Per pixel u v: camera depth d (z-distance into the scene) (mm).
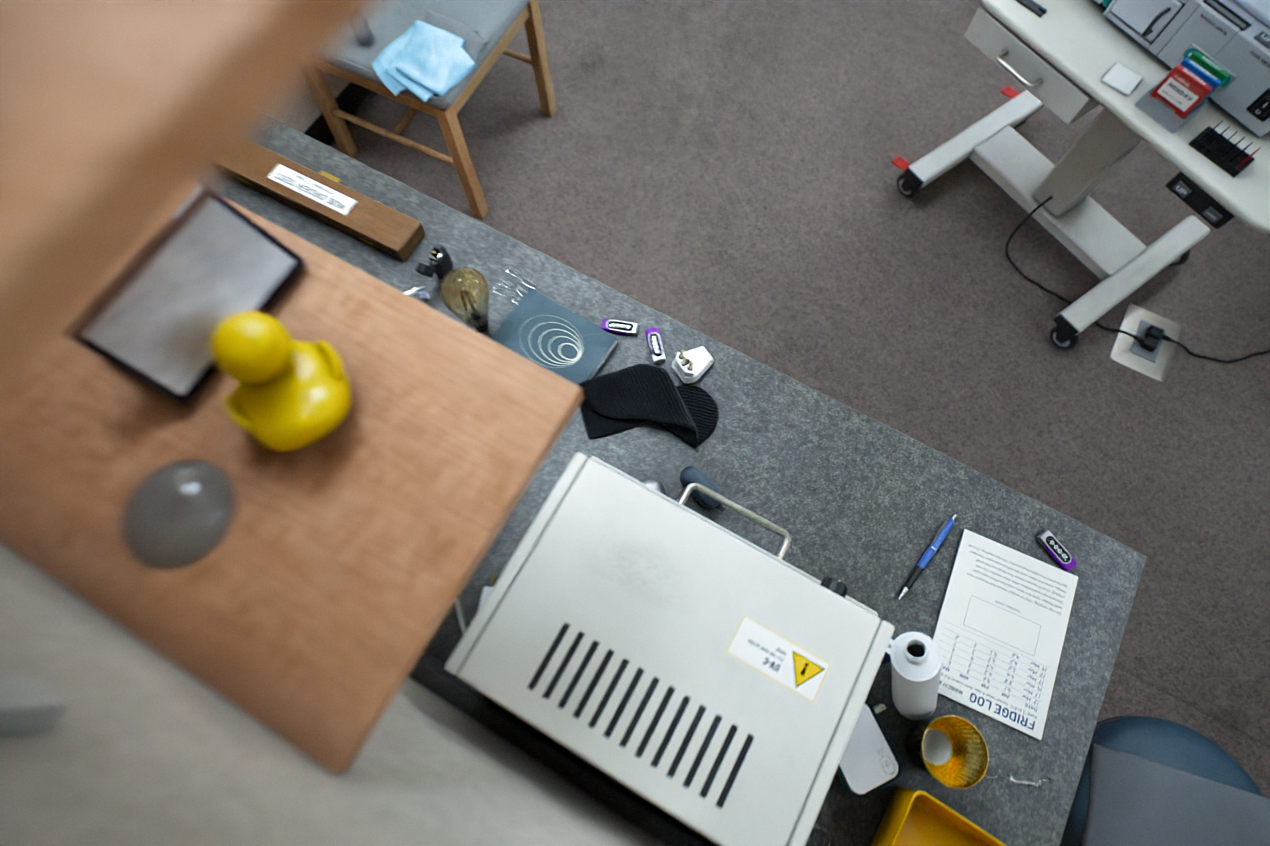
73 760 268
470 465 463
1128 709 1654
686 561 686
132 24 132
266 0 134
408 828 389
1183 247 1937
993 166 2031
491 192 2173
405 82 1701
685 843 732
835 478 971
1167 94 1348
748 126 2260
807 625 665
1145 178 2185
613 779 792
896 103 2291
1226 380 1947
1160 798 1129
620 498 709
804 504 958
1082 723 862
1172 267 2073
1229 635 1711
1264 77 1296
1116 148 1707
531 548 692
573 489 712
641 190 2174
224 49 130
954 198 2161
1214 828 1115
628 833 681
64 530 449
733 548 691
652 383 1007
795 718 637
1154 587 1752
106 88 127
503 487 458
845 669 651
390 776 451
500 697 644
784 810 611
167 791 285
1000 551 931
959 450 1878
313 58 149
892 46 2377
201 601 433
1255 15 1294
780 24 2413
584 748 629
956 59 2356
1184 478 1849
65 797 245
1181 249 1935
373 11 1785
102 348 440
